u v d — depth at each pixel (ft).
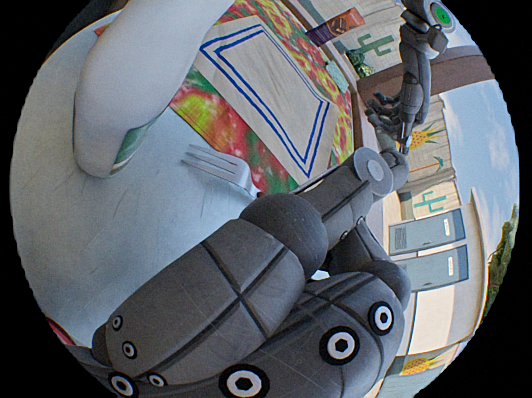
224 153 0.601
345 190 0.211
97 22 0.349
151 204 0.461
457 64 1.493
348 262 0.198
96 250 0.334
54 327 0.206
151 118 0.250
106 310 0.303
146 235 0.433
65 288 0.243
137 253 0.405
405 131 0.869
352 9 1.422
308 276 0.168
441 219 12.715
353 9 1.422
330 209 0.188
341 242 0.239
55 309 0.192
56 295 0.214
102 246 0.347
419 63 0.616
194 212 0.544
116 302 0.329
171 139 0.539
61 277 0.245
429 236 12.818
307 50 1.639
